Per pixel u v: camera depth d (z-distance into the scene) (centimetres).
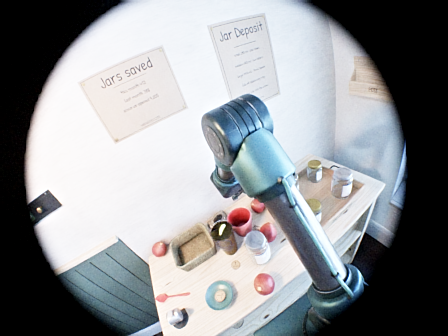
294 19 67.1
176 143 66.9
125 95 52.8
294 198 27.0
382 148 86.4
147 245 79.5
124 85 51.5
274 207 27.9
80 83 45.6
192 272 68.3
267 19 62.4
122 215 68.2
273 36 66.6
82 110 48.9
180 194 76.7
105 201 63.0
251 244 57.2
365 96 81.9
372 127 86.8
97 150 55.3
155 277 71.3
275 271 58.2
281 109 83.4
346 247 83.9
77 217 60.1
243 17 58.2
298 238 26.8
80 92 46.7
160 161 66.9
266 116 27.7
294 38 71.1
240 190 61.9
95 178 58.3
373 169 98.0
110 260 72.4
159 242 78.2
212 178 55.8
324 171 86.9
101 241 68.2
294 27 68.8
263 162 26.0
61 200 55.2
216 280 62.5
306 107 90.7
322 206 71.7
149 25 47.6
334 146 118.4
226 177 46.8
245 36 61.6
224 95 67.9
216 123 26.1
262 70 70.5
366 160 100.1
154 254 76.0
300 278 81.1
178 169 71.6
